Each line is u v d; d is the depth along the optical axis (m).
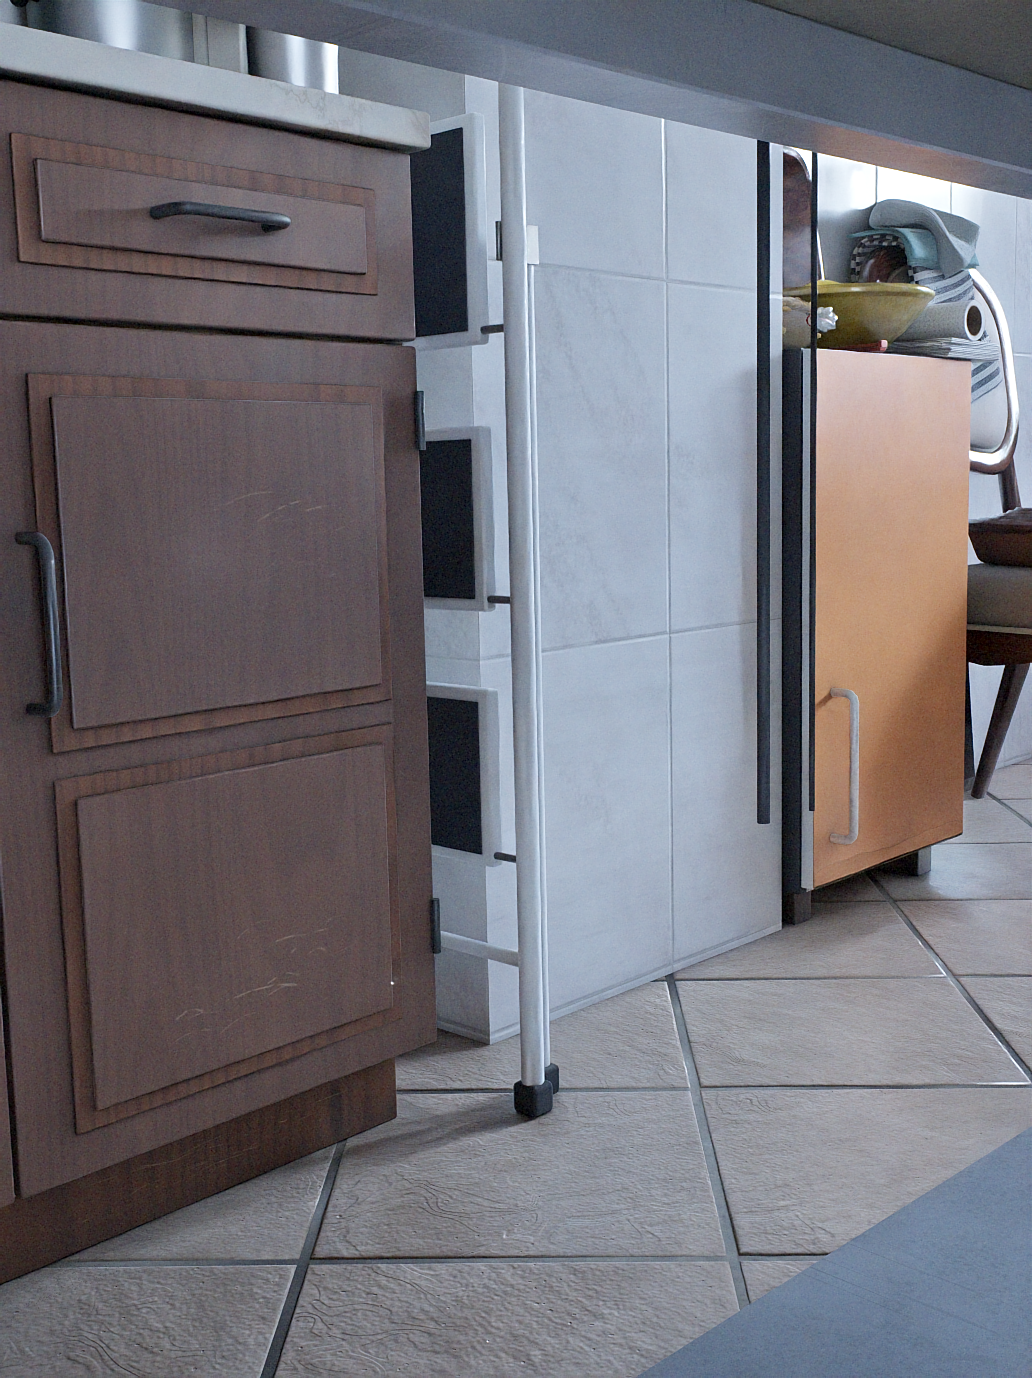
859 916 2.086
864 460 2.006
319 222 1.236
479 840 1.463
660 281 1.748
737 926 1.960
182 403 1.157
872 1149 1.370
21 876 1.100
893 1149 1.370
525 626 1.393
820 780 1.991
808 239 2.321
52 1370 1.059
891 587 2.081
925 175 0.774
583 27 0.547
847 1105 1.467
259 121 1.198
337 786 1.296
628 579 1.749
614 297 1.693
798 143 0.691
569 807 1.706
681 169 1.759
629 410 1.726
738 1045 1.626
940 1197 0.777
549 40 0.536
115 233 1.105
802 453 1.937
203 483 1.176
